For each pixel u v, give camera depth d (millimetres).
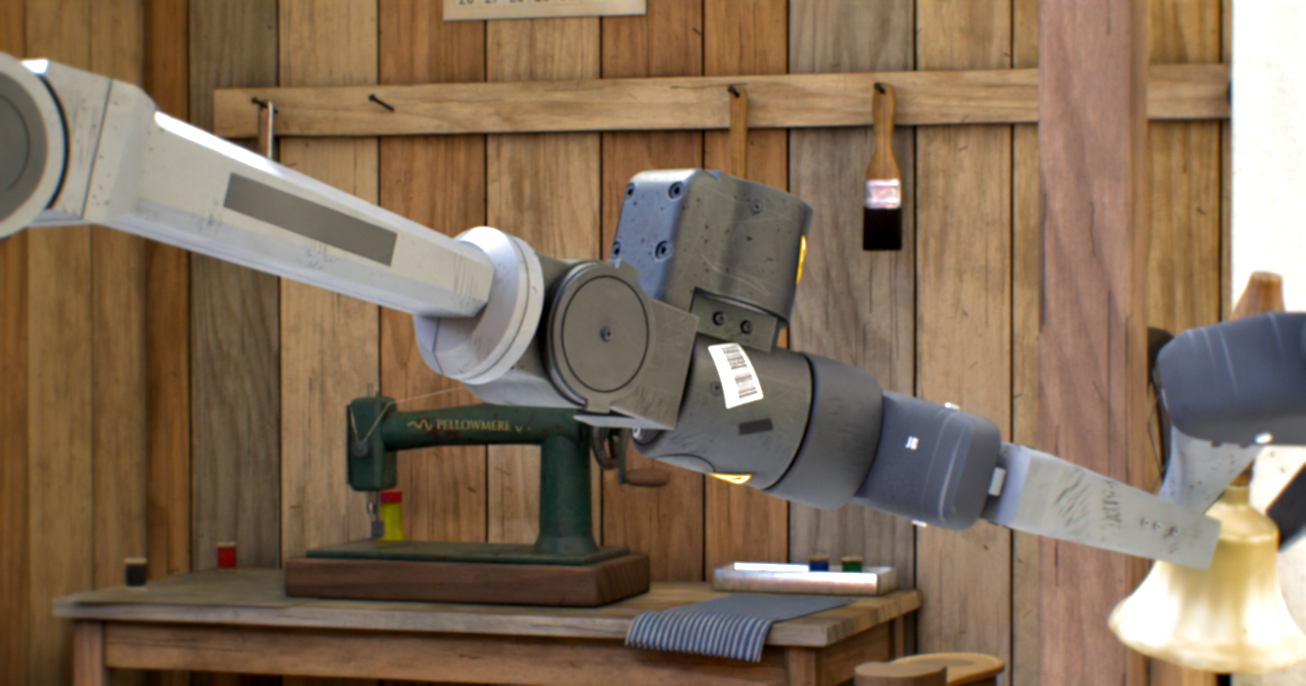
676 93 4068
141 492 4348
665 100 4074
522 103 4142
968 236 3963
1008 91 3919
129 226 984
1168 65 3852
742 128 3994
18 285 4028
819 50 4025
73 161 919
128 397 4310
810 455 1148
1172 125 3872
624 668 3653
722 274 1139
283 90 4260
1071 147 1820
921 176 3982
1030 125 3931
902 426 1145
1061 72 1821
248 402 4311
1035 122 3926
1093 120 1815
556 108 4125
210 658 3836
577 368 1080
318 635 3786
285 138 4285
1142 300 1846
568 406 1095
